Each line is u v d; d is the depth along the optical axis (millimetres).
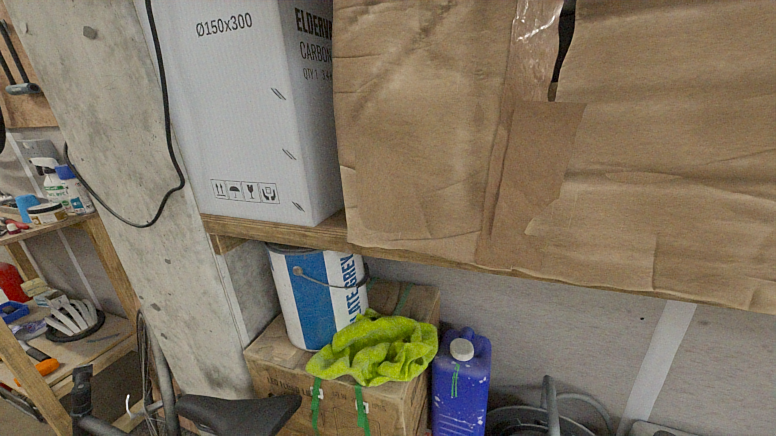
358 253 423
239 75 377
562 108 219
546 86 224
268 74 362
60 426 1164
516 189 260
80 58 458
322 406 568
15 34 994
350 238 365
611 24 196
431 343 582
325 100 423
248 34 350
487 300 748
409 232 330
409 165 301
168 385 780
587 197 241
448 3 237
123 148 501
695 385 642
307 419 602
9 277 1741
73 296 1712
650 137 209
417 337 563
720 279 222
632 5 190
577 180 241
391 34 256
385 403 501
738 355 591
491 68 236
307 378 551
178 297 618
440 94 259
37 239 1594
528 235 270
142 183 518
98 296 1587
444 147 276
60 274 1660
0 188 1521
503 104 241
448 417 641
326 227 427
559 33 229
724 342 591
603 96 213
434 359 617
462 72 246
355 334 560
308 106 390
